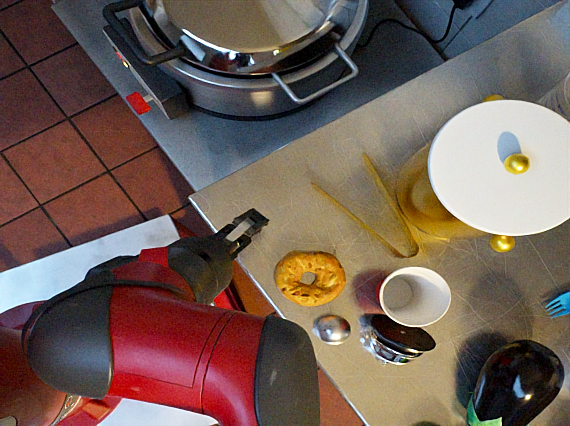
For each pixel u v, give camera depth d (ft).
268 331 1.340
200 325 1.350
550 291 2.703
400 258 2.691
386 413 2.595
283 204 2.700
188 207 5.541
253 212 2.182
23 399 1.896
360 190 2.726
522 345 2.410
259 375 1.272
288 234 2.682
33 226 5.452
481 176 2.126
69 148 5.561
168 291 1.558
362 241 2.694
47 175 5.517
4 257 5.401
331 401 5.360
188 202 5.547
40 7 5.741
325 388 5.374
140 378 1.330
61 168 5.531
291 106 3.974
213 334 1.329
